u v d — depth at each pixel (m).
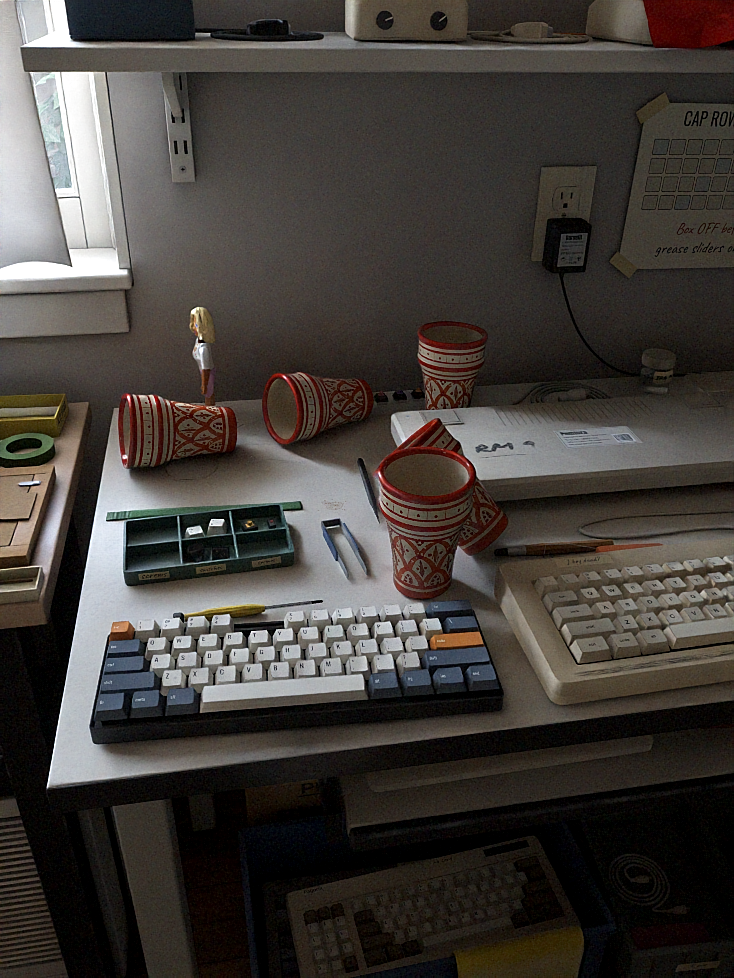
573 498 0.882
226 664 0.628
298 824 1.230
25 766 0.865
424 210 1.031
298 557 0.784
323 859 1.283
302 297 1.059
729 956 1.168
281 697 0.592
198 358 0.974
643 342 1.178
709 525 0.834
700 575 0.720
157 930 0.707
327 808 0.665
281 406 0.990
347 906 1.187
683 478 0.864
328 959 1.119
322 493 0.882
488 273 1.086
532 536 0.820
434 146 0.994
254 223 1.003
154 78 0.907
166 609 0.717
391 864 1.280
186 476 0.908
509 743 0.616
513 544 0.808
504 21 0.939
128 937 1.219
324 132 0.965
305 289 1.054
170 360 1.070
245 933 1.241
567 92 0.990
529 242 1.075
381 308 1.085
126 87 0.907
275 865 1.266
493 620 0.712
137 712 0.582
